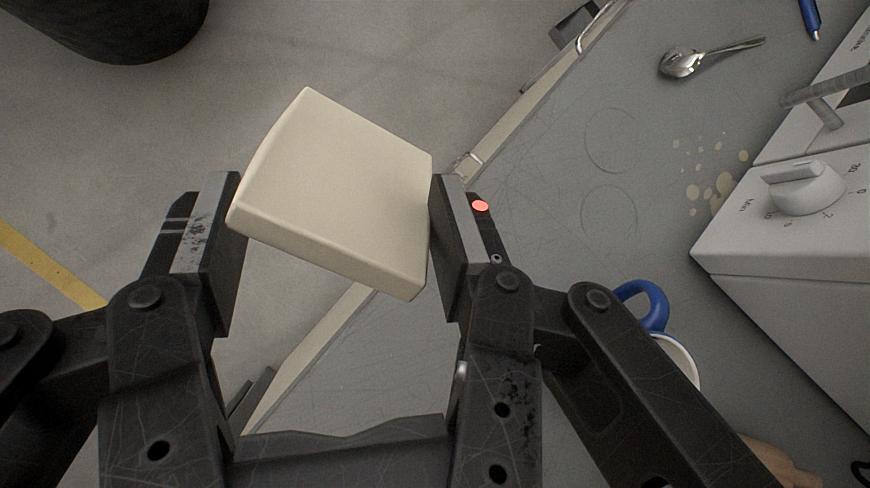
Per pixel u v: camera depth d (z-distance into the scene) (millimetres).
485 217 113
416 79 1283
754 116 429
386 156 134
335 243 96
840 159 322
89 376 70
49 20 868
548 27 1387
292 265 1180
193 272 80
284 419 320
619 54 399
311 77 1216
